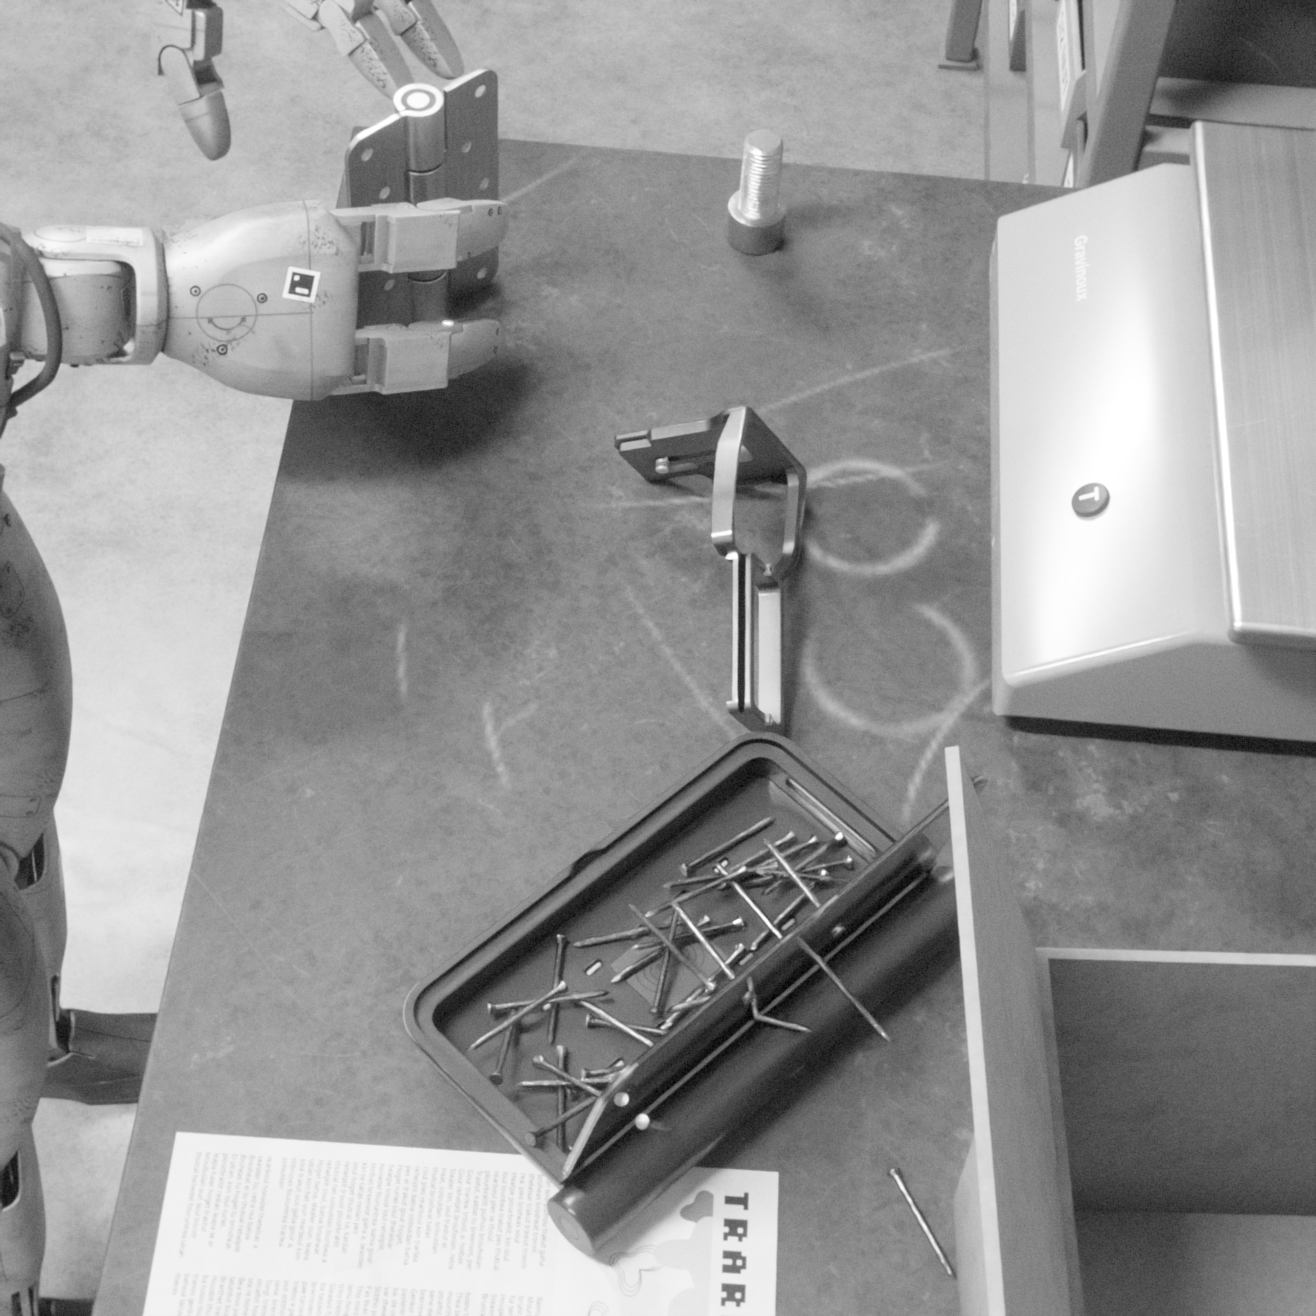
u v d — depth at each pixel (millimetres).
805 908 1071
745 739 1099
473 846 1095
